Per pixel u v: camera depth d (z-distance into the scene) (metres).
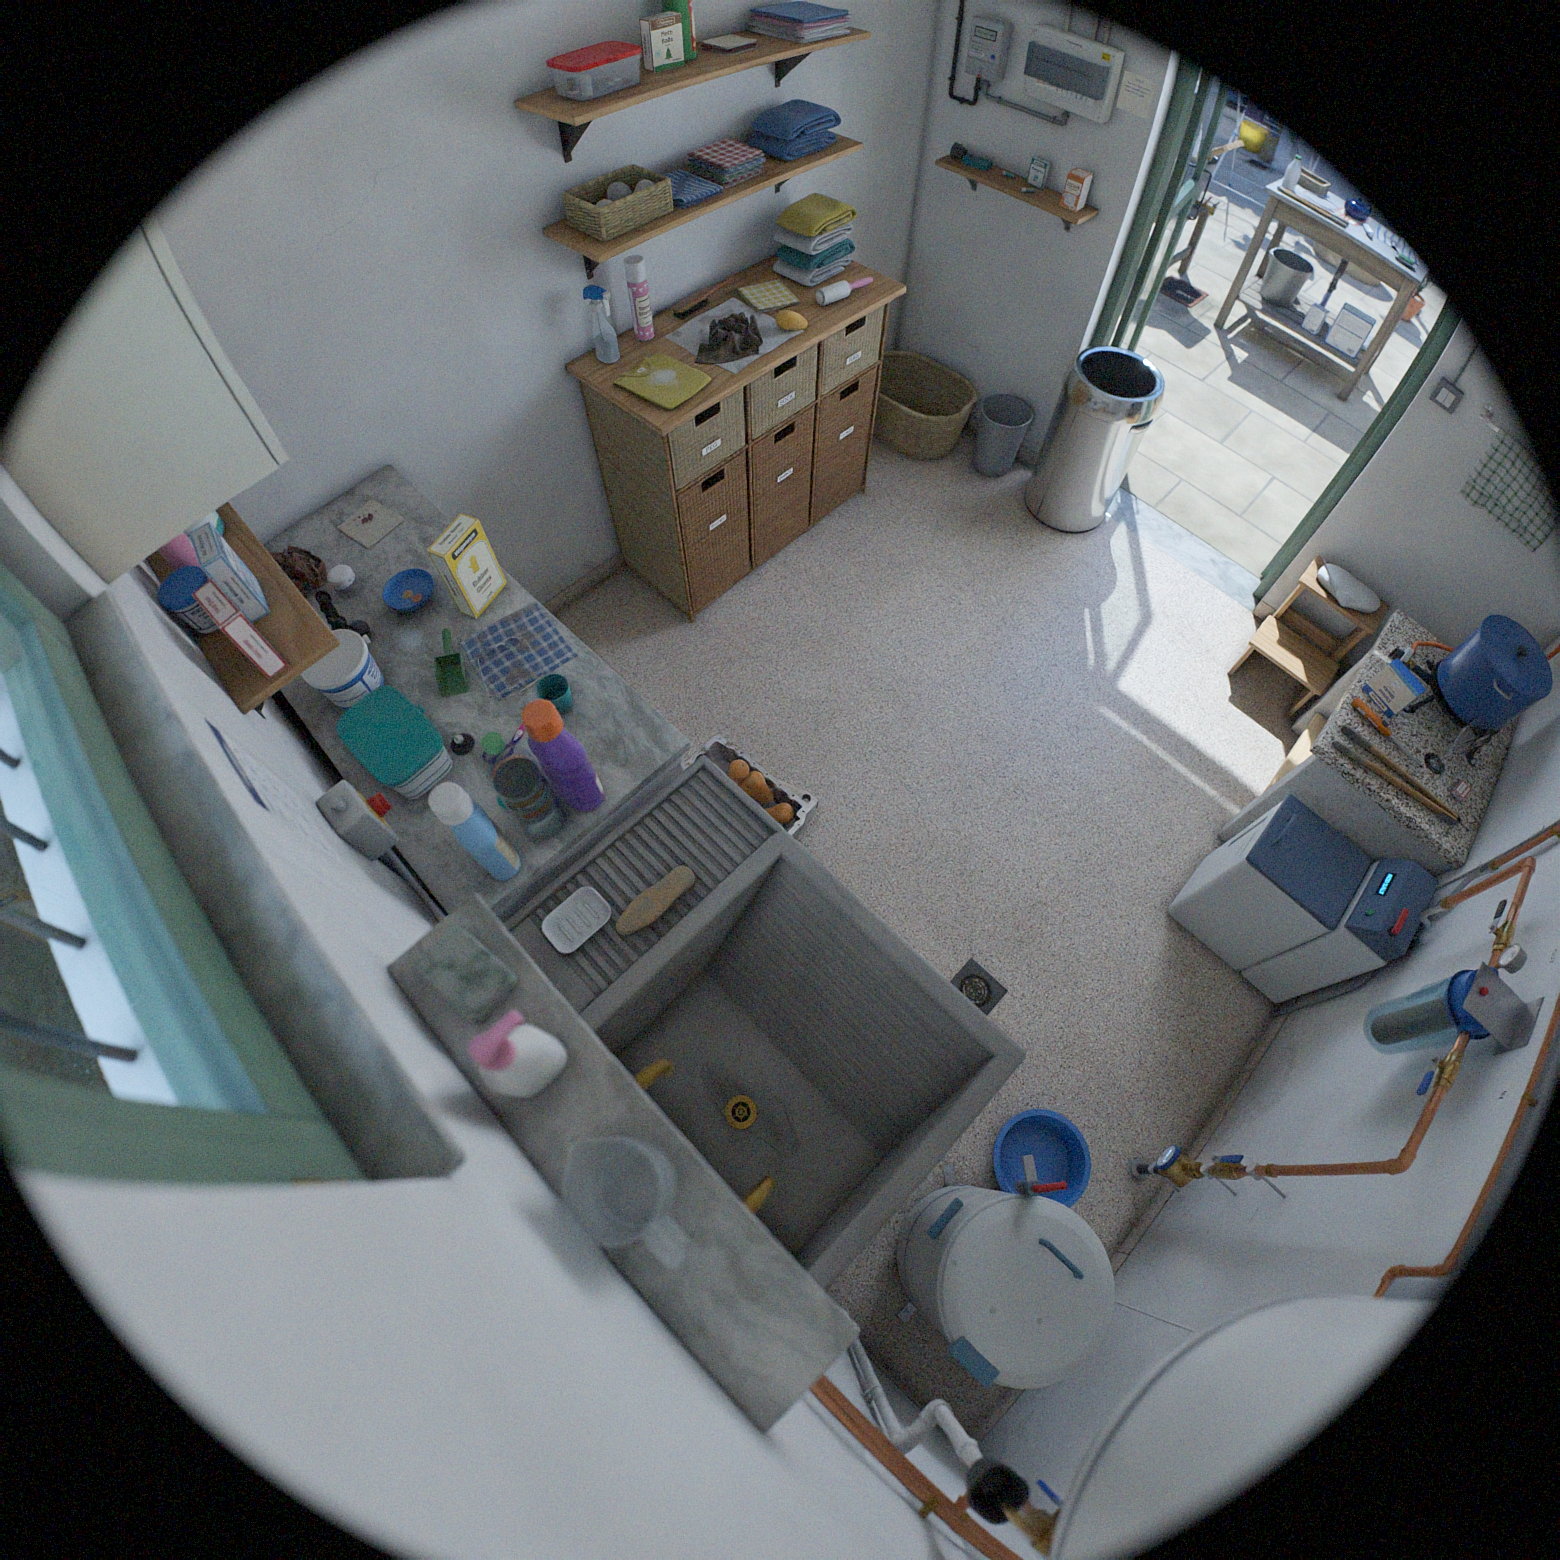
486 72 1.376
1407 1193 1.067
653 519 2.439
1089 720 2.571
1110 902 2.277
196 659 1.106
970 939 2.232
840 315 2.193
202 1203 0.263
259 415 0.884
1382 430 2.063
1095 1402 1.373
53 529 0.760
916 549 2.929
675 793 1.523
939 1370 1.733
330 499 1.850
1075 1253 1.328
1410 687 1.773
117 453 0.774
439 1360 0.321
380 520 1.805
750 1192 0.950
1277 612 2.509
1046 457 2.788
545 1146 0.727
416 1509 0.219
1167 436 3.255
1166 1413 0.469
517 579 2.551
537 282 1.858
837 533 2.970
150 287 0.677
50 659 0.622
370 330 1.631
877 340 2.436
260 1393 0.207
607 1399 0.433
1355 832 1.919
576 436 2.321
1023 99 2.089
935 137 2.404
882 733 2.555
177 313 0.724
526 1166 0.699
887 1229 1.888
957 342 2.982
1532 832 1.447
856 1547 0.528
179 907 0.543
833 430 2.614
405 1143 0.513
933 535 2.962
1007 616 2.776
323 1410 0.228
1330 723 1.867
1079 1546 0.438
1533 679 1.593
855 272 2.310
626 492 2.453
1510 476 1.685
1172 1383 0.497
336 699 1.501
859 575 2.871
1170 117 1.874
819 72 1.953
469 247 1.662
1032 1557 0.994
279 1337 0.241
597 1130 0.734
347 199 1.384
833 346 2.297
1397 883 1.699
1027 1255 1.329
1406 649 1.910
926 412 3.281
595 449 2.416
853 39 1.676
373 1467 0.222
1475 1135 1.003
